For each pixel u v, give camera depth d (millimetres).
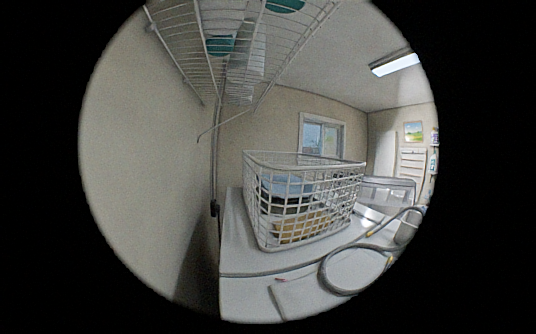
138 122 166
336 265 171
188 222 430
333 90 1424
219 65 915
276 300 95
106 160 81
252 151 816
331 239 298
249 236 351
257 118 1501
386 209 1156
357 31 394
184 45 266
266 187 531
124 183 120
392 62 413
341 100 1682
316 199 619
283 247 274
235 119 1453
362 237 274
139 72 130
